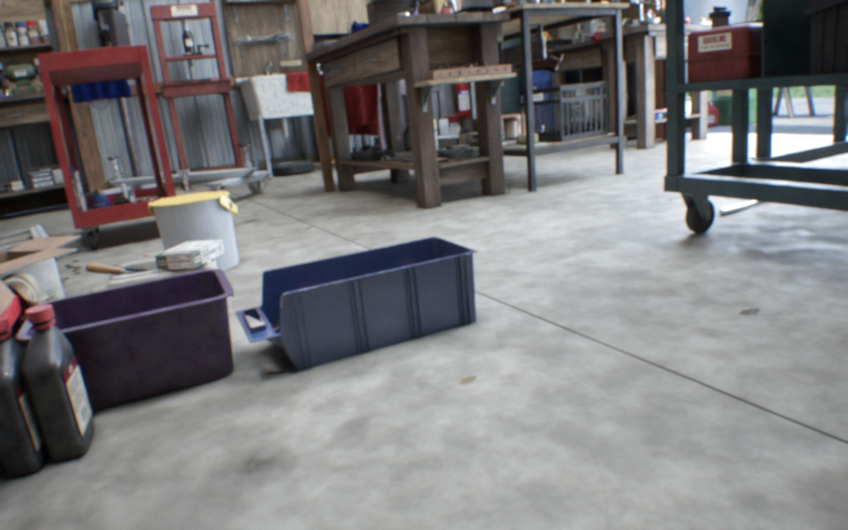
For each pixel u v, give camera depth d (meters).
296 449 0.859
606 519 0.650
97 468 0.858
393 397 0.981
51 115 2.398
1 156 4.580
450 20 2.575
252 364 1.182
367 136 6.029
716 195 1.574
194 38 5.104
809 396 0.835
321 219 2.795
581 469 0.743
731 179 1.538
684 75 1.621
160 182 3.326
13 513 0.759
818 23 1.274
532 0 5.889
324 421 0.929
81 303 1.199
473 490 0.726
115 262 2.316
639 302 1.288
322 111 3.700
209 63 5.200
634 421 0.835
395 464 0.796
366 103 3.910
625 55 4.281
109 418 1.015
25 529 0.724
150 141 3.261
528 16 2.702
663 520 0.635
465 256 1.221
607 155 4.107
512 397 0.939
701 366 0.971
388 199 3.203
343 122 3.632
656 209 2.204
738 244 1.639
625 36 4.242
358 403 0.974
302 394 1.029
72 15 4.564
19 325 1.496
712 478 0.692
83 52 2.410
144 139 5.071
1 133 4.547
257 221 2.932
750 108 5.402
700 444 0.763
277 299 1.279
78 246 2.779
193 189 4.839
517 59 3.566
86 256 2.508
